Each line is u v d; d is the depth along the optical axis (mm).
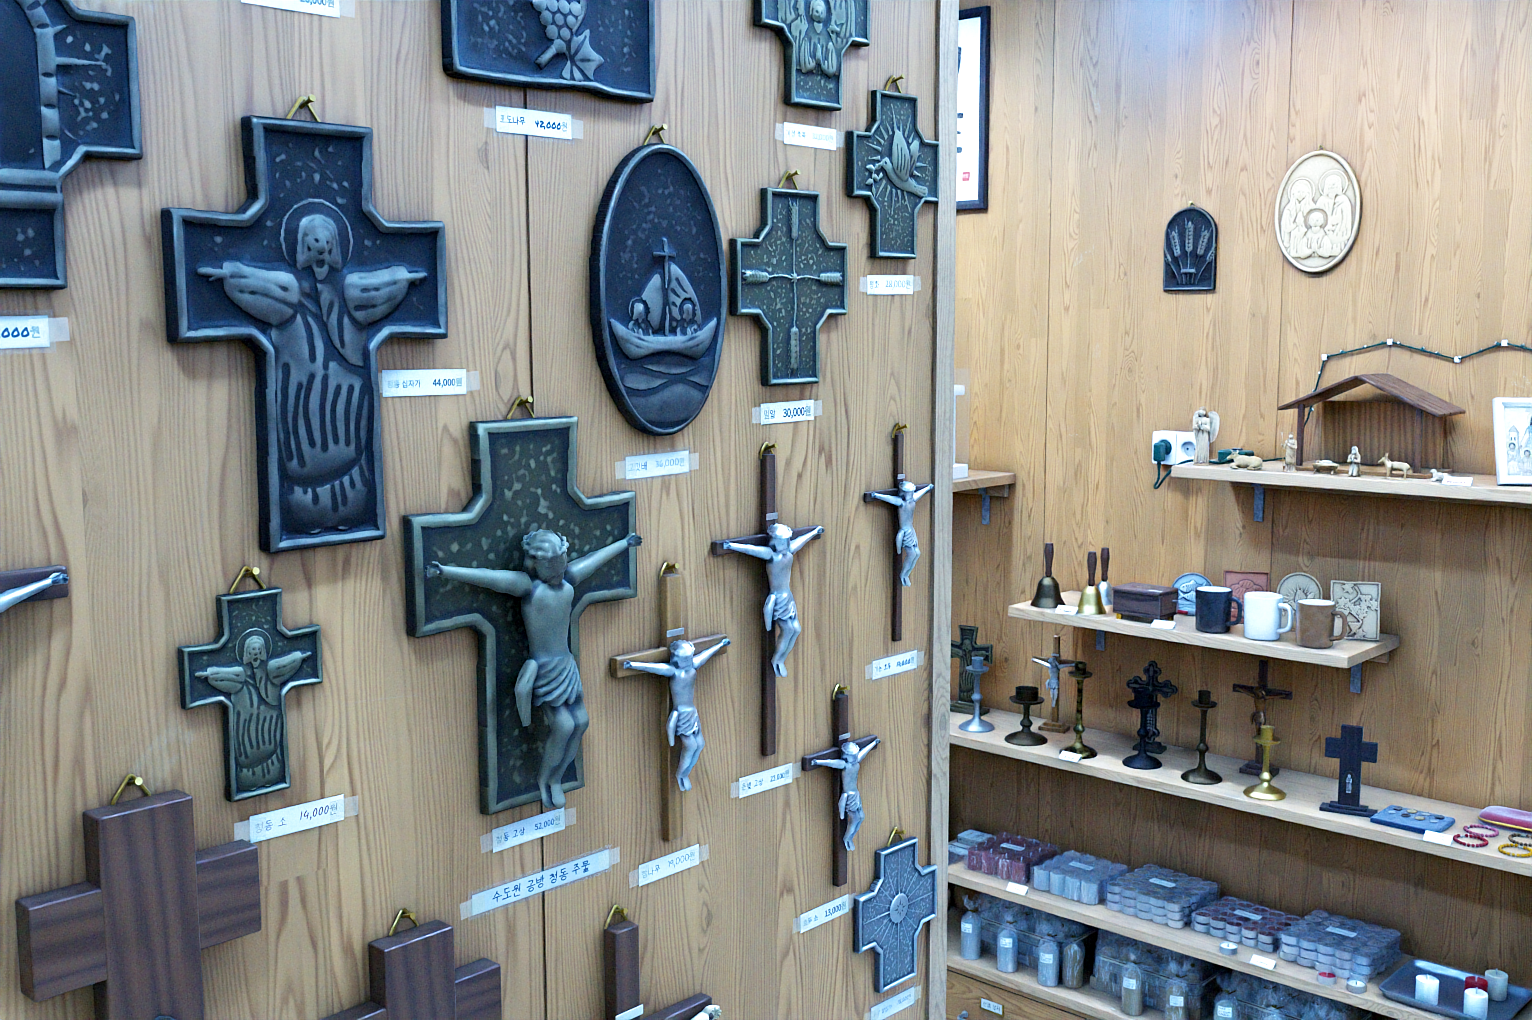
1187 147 3529
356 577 931
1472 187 3115
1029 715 3738
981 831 4122
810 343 1208
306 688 913
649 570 1110
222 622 863
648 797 1129
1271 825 3549
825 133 1209
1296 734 3486
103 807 825
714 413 1145
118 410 816
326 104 890
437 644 979
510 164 989
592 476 1063
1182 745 3686
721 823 1189
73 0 781
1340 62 3272
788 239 1178
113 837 813
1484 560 3169
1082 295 3754
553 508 1027
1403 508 3272
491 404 994
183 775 860
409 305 930
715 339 1126
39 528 791
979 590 4050
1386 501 3295
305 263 874
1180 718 3682
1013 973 3781
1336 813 3194
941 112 1310
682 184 1089
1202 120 3498
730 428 1159
